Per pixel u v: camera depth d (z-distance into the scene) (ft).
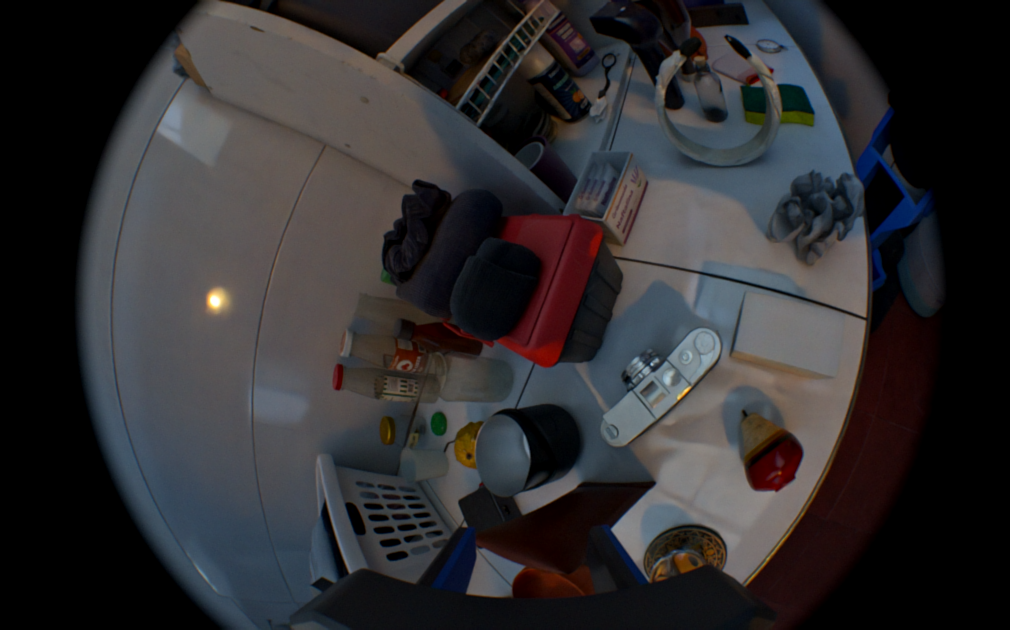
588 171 0.982
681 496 0.572
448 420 1.477
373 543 0.807
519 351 0.707
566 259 0.680
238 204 0.762
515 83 1.570
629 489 0.613
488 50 0.800
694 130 0.843
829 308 0.389
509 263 0.623
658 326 0.826
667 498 0.600
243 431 0.918
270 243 0.945
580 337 0.790
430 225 0.877
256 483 0.950
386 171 1.209
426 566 0.821
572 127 1.352
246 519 0.826
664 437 0.692
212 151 0.550
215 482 0.698
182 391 0.609
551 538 0.372
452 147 0.798
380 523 0.969
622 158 0.906
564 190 1.138
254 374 0.983
